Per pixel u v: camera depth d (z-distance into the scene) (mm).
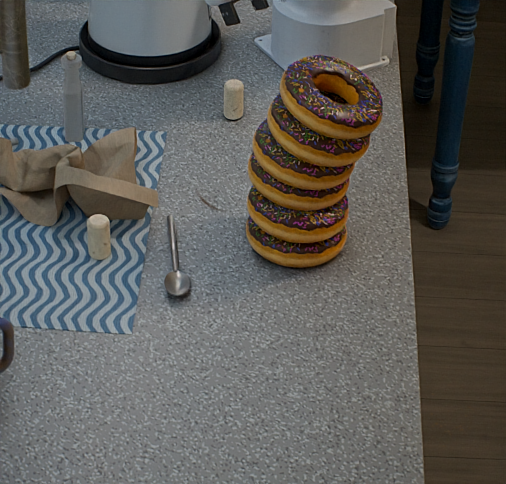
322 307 1387
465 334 2746
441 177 2928
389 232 1488
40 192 1525
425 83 3381
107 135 1536
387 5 1739
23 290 1394
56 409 1262
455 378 2644
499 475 2442
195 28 1715
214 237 1473
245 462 1216
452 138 2871
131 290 1399
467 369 2665
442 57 3617
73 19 1847
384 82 1735
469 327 2763
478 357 2693
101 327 1353
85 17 1852
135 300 1387
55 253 1443
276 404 1275
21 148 1596
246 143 1617
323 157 1338
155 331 1352
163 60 1711
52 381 1291
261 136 1379
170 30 1693
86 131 1627
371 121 1336
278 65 1761
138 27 1685
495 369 2666
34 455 1215
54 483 1189
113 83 1717
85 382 1292
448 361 2682
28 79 602
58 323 1356
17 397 1273
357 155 1355
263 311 1380
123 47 1704
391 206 1525
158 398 1278
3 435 1233
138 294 1396
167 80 1716
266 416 1263
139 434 1240
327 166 1350
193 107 1676
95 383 1291
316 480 1201
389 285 1417
